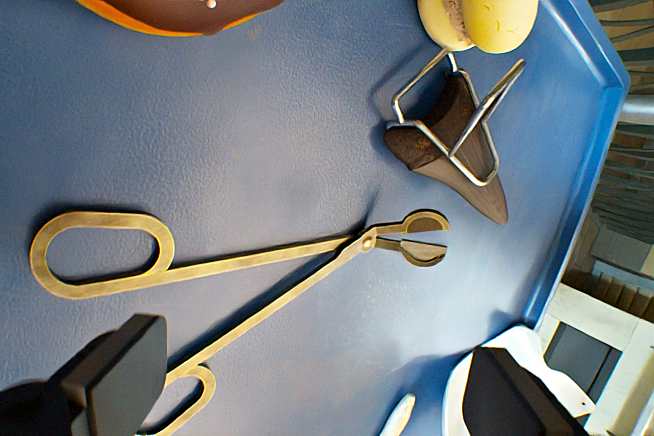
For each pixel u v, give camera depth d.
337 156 0.185
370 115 0.188
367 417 0.264
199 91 0.143
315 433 0.239
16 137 0.115
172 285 0.160
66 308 0.139
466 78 0.190
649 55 0.662
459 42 0.187
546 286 0.340
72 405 0.067
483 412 0.091
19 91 0.111
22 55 0.109
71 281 0.137
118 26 0.122
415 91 0.199
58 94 0.118
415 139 0.190
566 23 0.254
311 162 0.178
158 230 0.146
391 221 0.218
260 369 0.199
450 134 0.195
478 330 0.311
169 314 0.163
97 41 0.120
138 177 0.140
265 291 0.186
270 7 0.118
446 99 0.199
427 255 0.208
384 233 0.204
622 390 1.439
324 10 0.160
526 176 0.282
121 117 0.131
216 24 0.110
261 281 0.183
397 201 0.216
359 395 0.251
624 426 1.415
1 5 0.104
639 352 1.432
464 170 0.193
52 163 0.123
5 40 0.106
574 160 0.321
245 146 0.159
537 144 0.278
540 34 0.245
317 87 0.169
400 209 0.219
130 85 0.130
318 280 0.194
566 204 0.335
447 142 0.194
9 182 0.117
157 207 0.147
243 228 0.169
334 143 0.182
